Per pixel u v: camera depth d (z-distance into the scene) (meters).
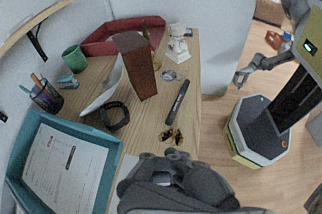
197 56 0.411
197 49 0.436
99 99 0.228
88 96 0.353
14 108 0.231
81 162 0.233
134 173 0.087
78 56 0.384
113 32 0.605
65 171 0.219
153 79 0.280
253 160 0.631
